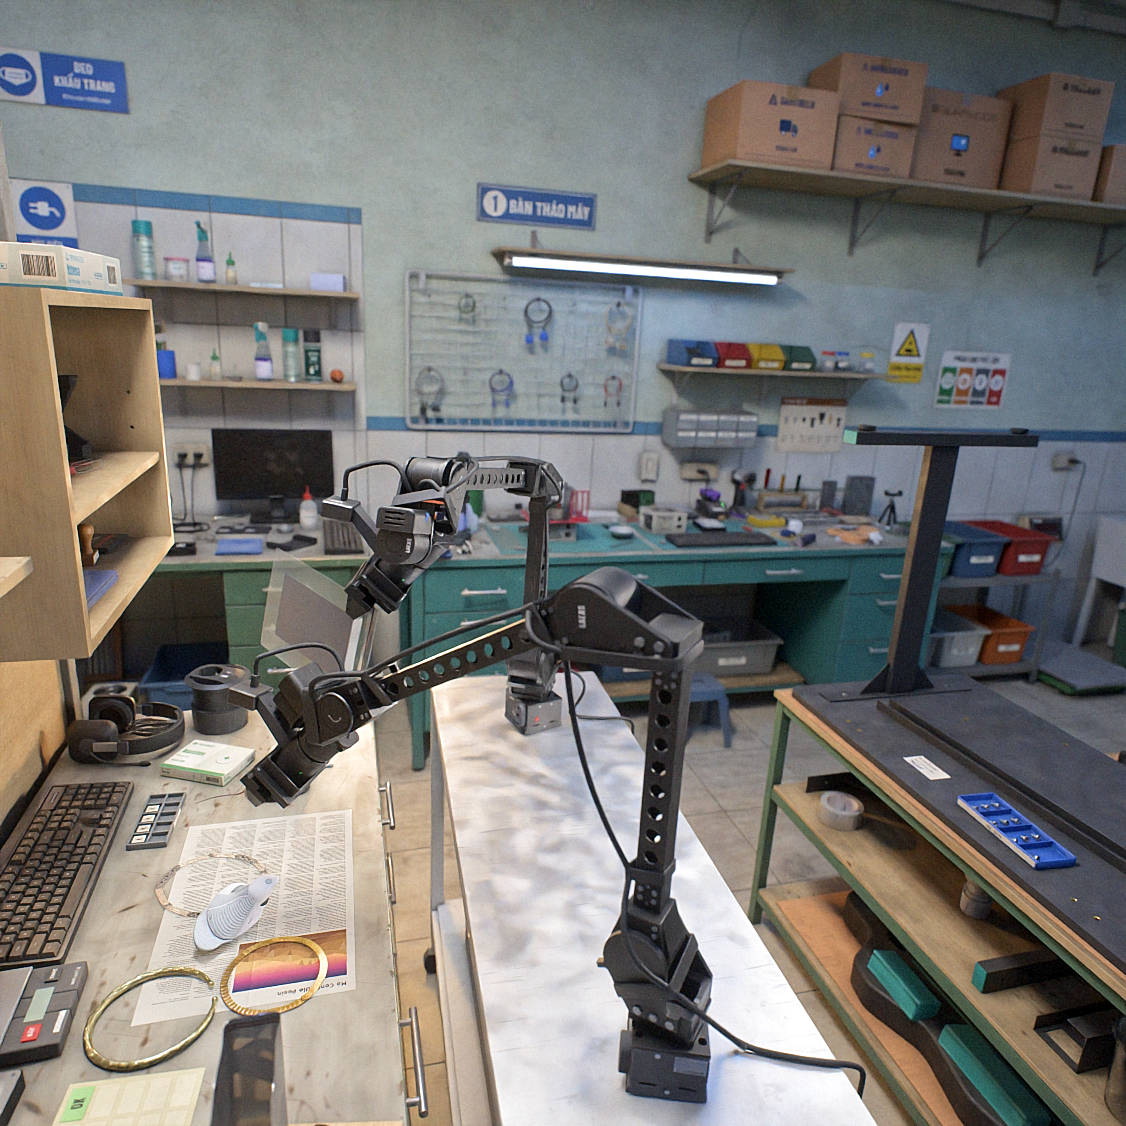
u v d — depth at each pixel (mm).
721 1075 904
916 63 3160
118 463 1366
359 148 3012
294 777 1072
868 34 3387
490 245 3234
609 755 1577
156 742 1533
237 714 1656
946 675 2235
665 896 869
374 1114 876
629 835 1329
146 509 1526
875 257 3691
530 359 3410
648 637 759
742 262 3531
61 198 2810
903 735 1876
